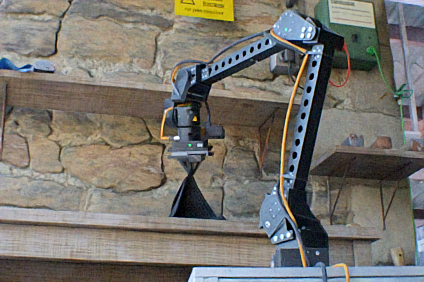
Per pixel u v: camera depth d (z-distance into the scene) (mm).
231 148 2351
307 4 2608
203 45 2439
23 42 2282
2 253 1562
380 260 2337
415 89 6604
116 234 1642
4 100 2068
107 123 2262
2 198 2101
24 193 2118
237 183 2310
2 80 2017
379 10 2685
